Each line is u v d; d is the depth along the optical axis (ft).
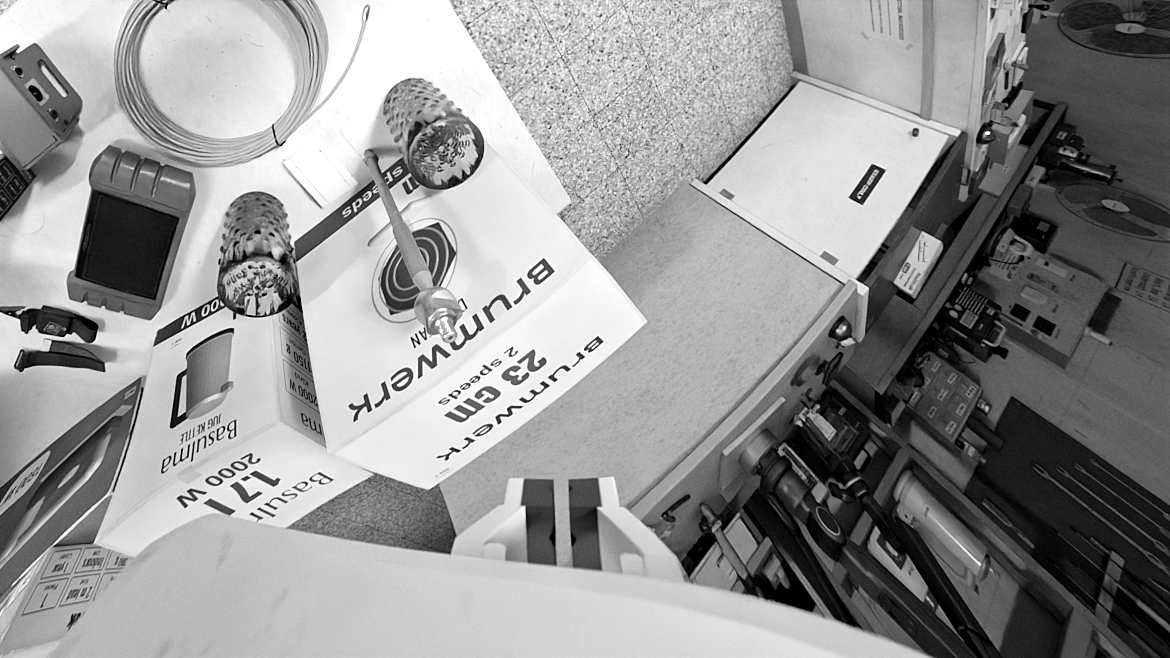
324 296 1.505
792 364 3.684
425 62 1.937
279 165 1.789
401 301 1.328
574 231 5.896
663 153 6.238
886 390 6.335
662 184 6.376
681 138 6.323
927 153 4.691
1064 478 6.163
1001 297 7.314
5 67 1.103
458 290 1.263
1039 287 7.208
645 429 3.973
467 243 1.396
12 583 1.202
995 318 6.586
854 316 4.205
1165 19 6.099
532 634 0.207
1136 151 7.774
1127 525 5.855
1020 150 7.916
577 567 0.305
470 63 2.013
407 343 1.187
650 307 5.233
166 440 1.173
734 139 6.856
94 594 1.207
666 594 0.223
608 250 6.244
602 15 5.357
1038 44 7.980
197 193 1.684
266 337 1.480
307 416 1.282
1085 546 5.835
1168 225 6.639
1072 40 6.855
